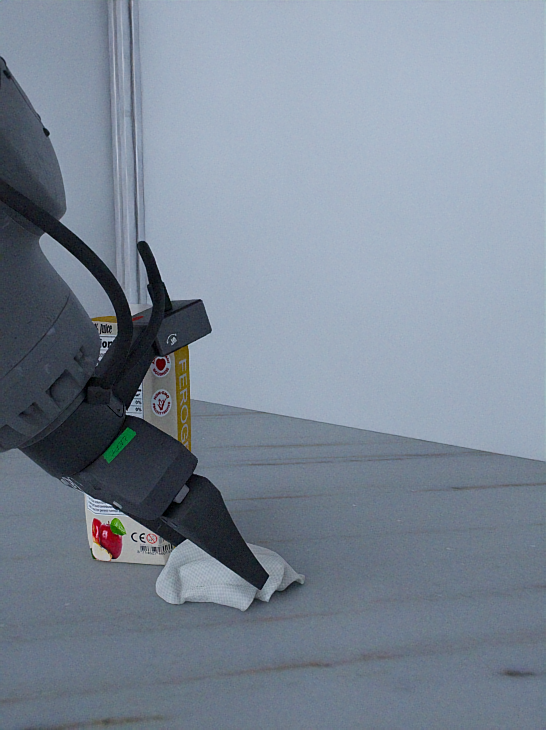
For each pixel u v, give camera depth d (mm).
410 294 833
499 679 341
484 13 732
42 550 501
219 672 346
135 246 1154
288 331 971
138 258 1155
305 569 469
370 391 889
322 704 320
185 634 383
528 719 310
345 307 900
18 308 275
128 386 361
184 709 316
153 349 369
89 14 1068
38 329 283
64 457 327
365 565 476
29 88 995
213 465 729
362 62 838
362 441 839
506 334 758
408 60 797
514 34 713
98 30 1084
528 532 538
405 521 562
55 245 1058
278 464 734
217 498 339
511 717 311
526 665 353
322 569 469
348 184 873
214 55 1002
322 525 553
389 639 378
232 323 1044
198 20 1015
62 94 1042
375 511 586
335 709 317
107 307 1154
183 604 418
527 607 415
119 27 1079
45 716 311
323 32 871
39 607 414
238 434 875
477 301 776
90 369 314
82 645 371
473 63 746
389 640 377
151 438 335
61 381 299
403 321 844
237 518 568
